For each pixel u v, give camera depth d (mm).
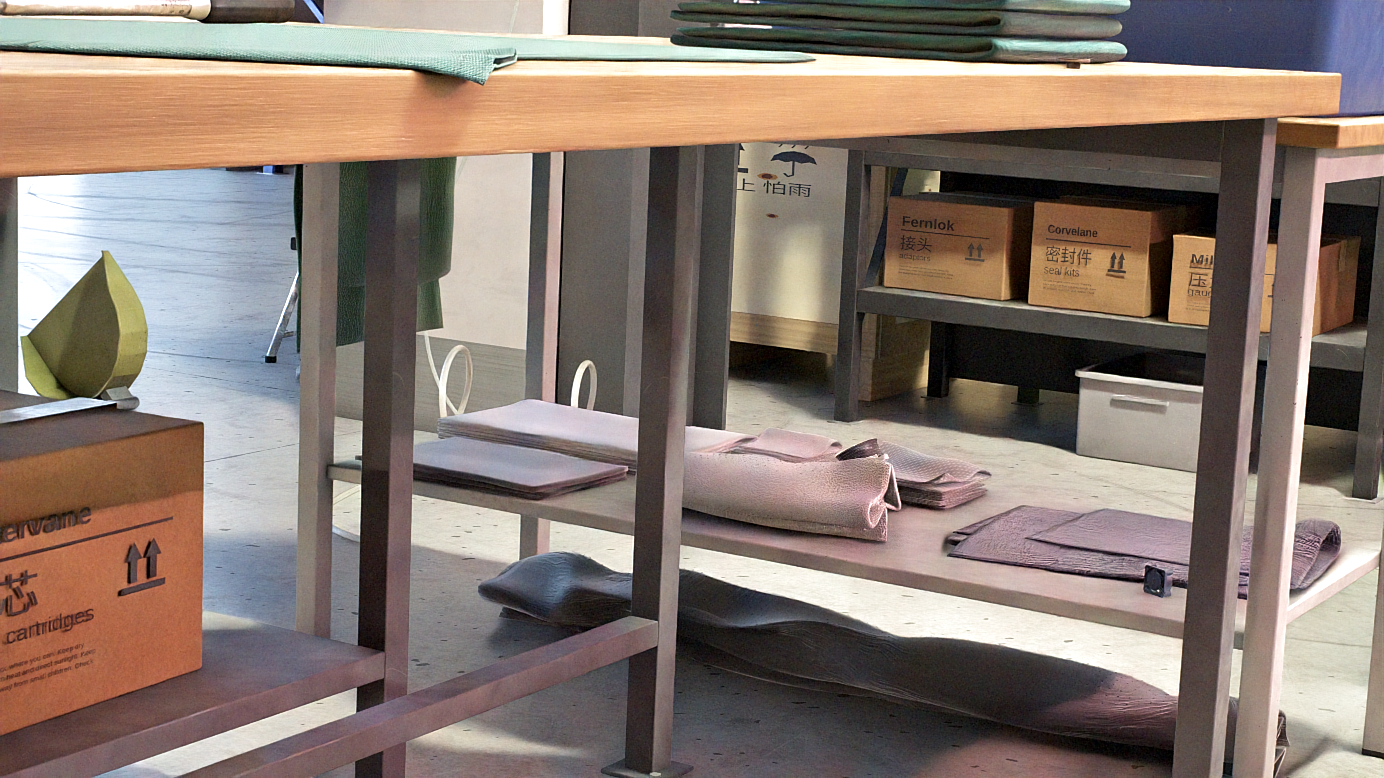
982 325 4858
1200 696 2298
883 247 5112
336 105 993
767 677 3081
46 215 8796
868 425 5057
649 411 2613
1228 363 2244
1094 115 1711
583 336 4610
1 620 2111
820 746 2819
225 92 935
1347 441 5126
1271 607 2392
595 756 2743
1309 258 2332
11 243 2746
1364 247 4910
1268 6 2383
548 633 3270
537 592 3285
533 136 1117
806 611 3123
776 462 2854
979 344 5416
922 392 5539
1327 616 3565
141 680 2291
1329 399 4987
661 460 2612
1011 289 4933
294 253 7891
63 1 1974
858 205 4980
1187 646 2300
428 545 3764
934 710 2970
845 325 5030
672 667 2676
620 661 3146
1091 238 4768
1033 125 1619
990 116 1557
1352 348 4445
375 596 2466
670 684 2677
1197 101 1893
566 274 4615
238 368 5440
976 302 4865
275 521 3885
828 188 5387
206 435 4606
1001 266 4897
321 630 3122
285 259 7701
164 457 2282
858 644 2994
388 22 4683
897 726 2912
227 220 8916
